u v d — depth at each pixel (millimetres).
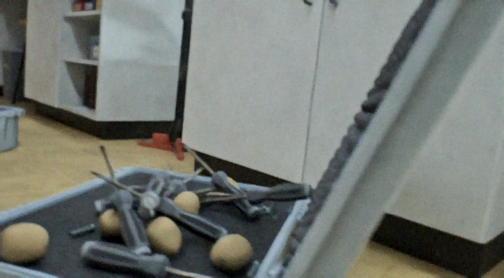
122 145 2015
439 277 935
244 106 1360
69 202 707
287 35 1226
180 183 690
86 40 2411
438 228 933
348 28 1082
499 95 839
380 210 366
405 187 985
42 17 2467
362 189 365
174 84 2301
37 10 2526
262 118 1305
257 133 1322
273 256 561
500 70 837
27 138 1936
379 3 1019
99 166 1578
